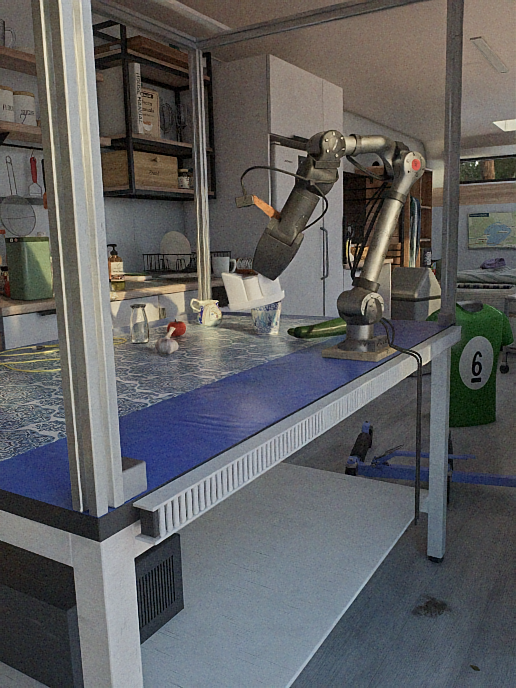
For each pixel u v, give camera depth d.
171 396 1.116
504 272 6.284
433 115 5.402
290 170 3.181
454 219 1.863
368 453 3.106
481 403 3.497
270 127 3.006
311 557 1.660
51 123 0.578
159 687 1.188
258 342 1.670
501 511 2.418
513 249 6.707
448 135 1.833
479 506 2.468
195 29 3.033
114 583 0.672
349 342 1.432
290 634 1.338
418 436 1.405
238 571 1.599
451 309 1.912
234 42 2.183
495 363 3.503
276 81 3.018
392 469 2.661
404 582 1.943
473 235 6.889
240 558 1.664
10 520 0.731
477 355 3.430
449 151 1.846
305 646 1.297
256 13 2.838
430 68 3.861
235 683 1.194
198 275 2.400
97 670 0.690
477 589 1.892
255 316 1.807
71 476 0.643
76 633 1.148
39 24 0.564
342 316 1.464
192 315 2.316
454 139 1.826
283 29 2.056
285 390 1.141
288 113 3.140
